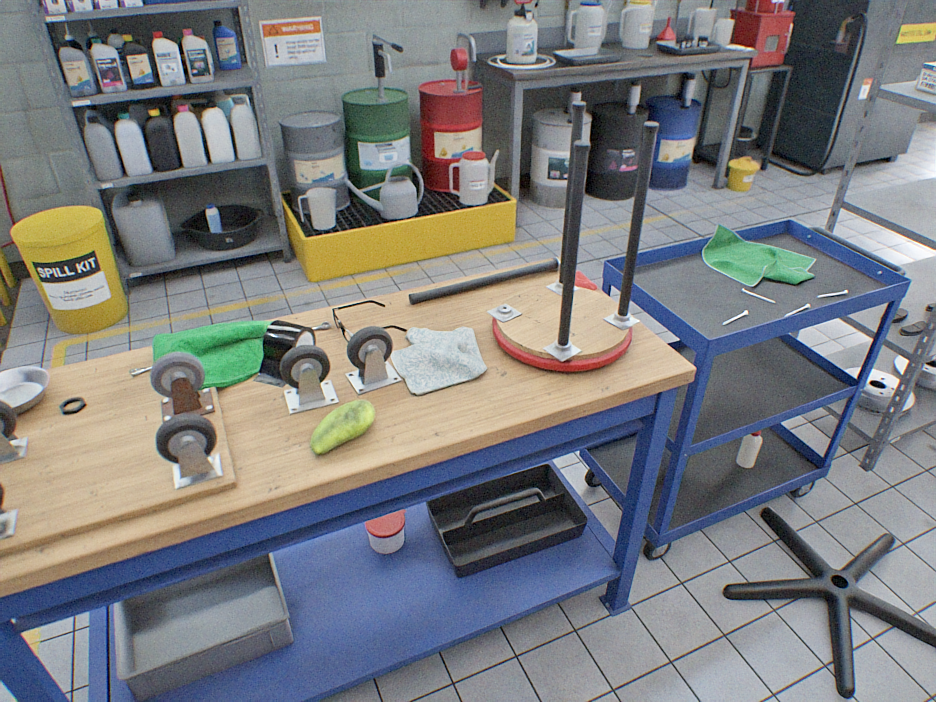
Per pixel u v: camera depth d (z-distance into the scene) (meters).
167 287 3.589
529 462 1.467
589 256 3.872
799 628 1.912
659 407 1.499
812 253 2.021
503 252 3.916
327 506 1.246
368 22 3.727
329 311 1.661
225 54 3.372
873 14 4.321
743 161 4.696
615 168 4.428
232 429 1.299
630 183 4.518
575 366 1.422
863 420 2.458
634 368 1.460
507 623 1.747
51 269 2.980
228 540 1.188
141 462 1.197
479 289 1.750
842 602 1.913
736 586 1.988
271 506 1.161
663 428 1.551
